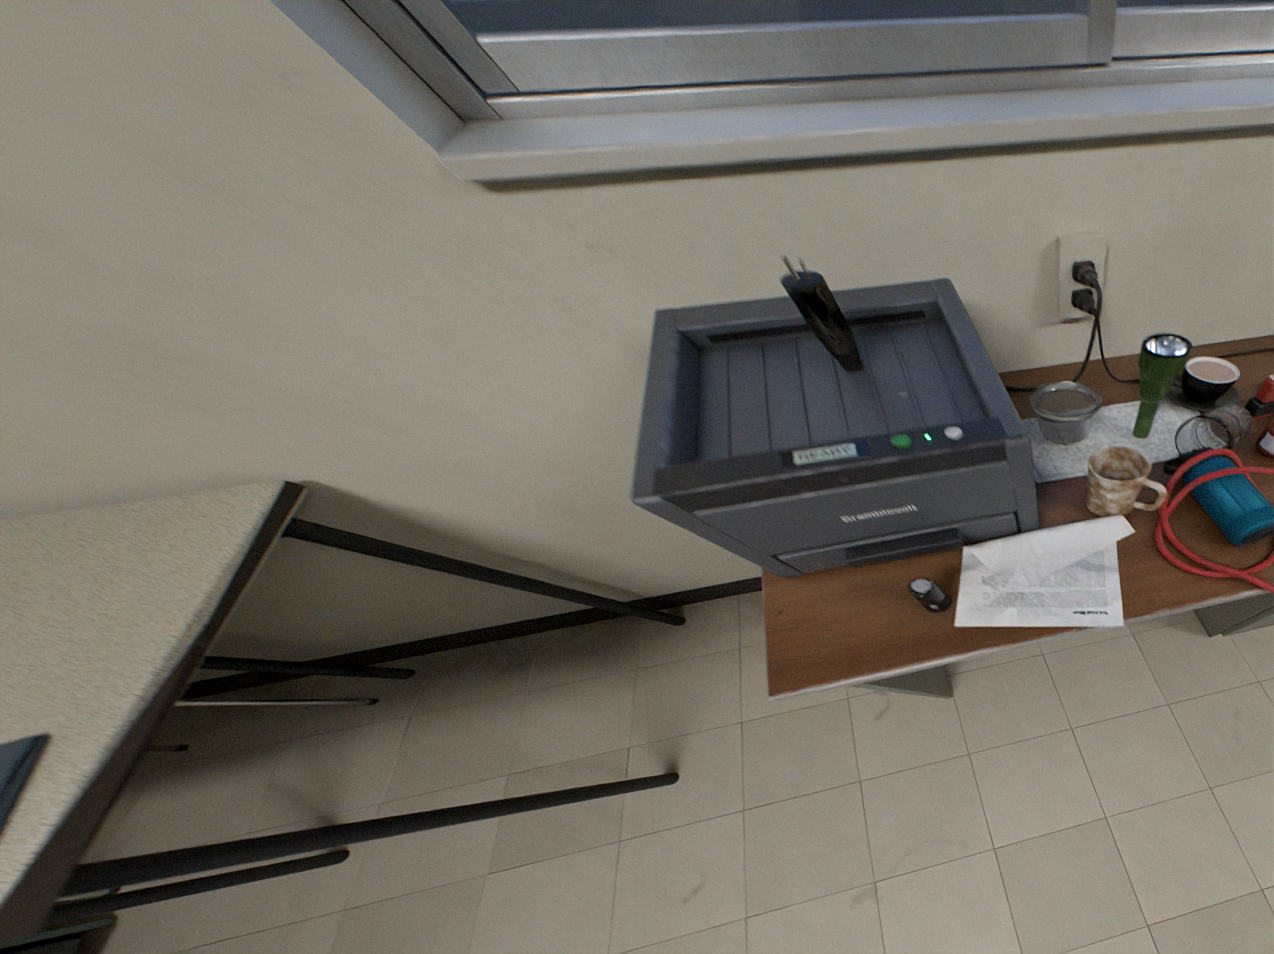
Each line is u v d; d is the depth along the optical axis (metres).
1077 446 0.630
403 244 0.410
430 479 0.666
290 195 0.365
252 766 1.057
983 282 0.574
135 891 0.749
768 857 0.976
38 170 0.326
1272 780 1.067
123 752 0.430
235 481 0.596
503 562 0.901
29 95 0.297
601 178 0.399
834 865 0.969
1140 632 1.261
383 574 0.849
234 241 0.383
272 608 0.869
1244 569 0.532
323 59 0.309
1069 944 0.905
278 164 0.349
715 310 0.459
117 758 0.426
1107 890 0.952
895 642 0.480
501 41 0.366
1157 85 0.476
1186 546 0.549
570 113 0.407
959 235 0.514
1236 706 1.156
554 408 0.603
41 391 0.452
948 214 0.490
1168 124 0.447
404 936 0.900
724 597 1.300
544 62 0.381
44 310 0.396
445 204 0.391
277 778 1.044
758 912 0.926
